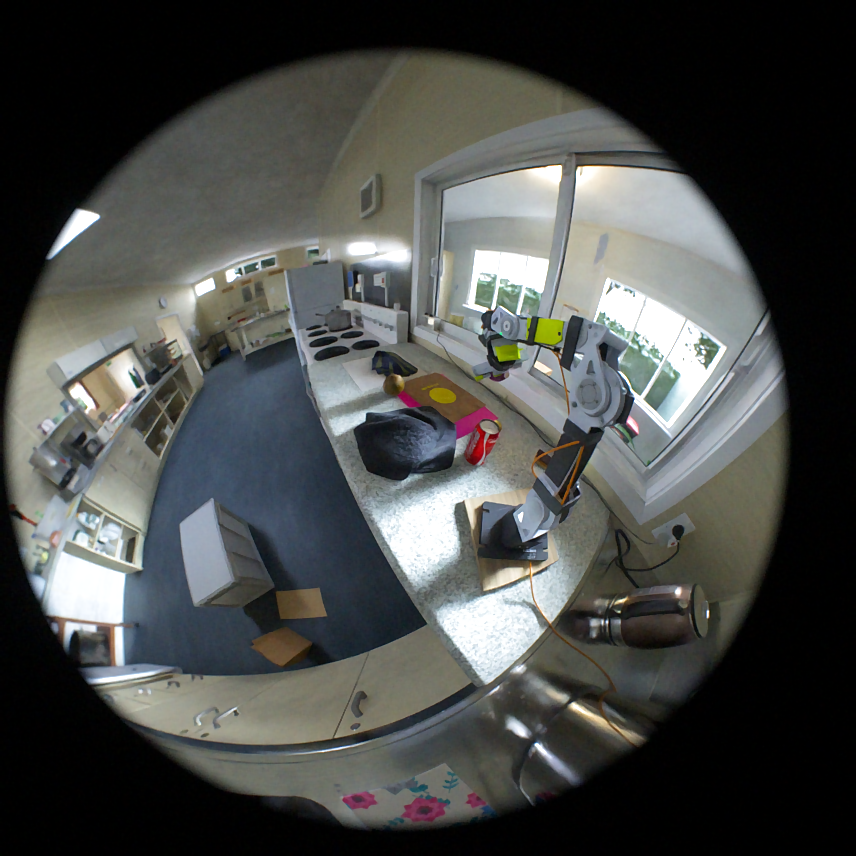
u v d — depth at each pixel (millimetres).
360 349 1066
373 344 1091
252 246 2159
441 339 851
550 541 303
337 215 1082
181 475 1301
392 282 975
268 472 1463
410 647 467
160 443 1476
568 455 184
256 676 283
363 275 1234
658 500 166
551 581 246
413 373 786
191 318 2612
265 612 688
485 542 319
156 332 1376
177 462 1417
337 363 873
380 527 367
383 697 177
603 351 131
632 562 193
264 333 4703
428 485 436
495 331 317
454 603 254
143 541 616
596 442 164
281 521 1175
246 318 4099
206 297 2862
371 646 644
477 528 349
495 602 244
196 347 3054
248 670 337
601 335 101
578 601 195
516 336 258
